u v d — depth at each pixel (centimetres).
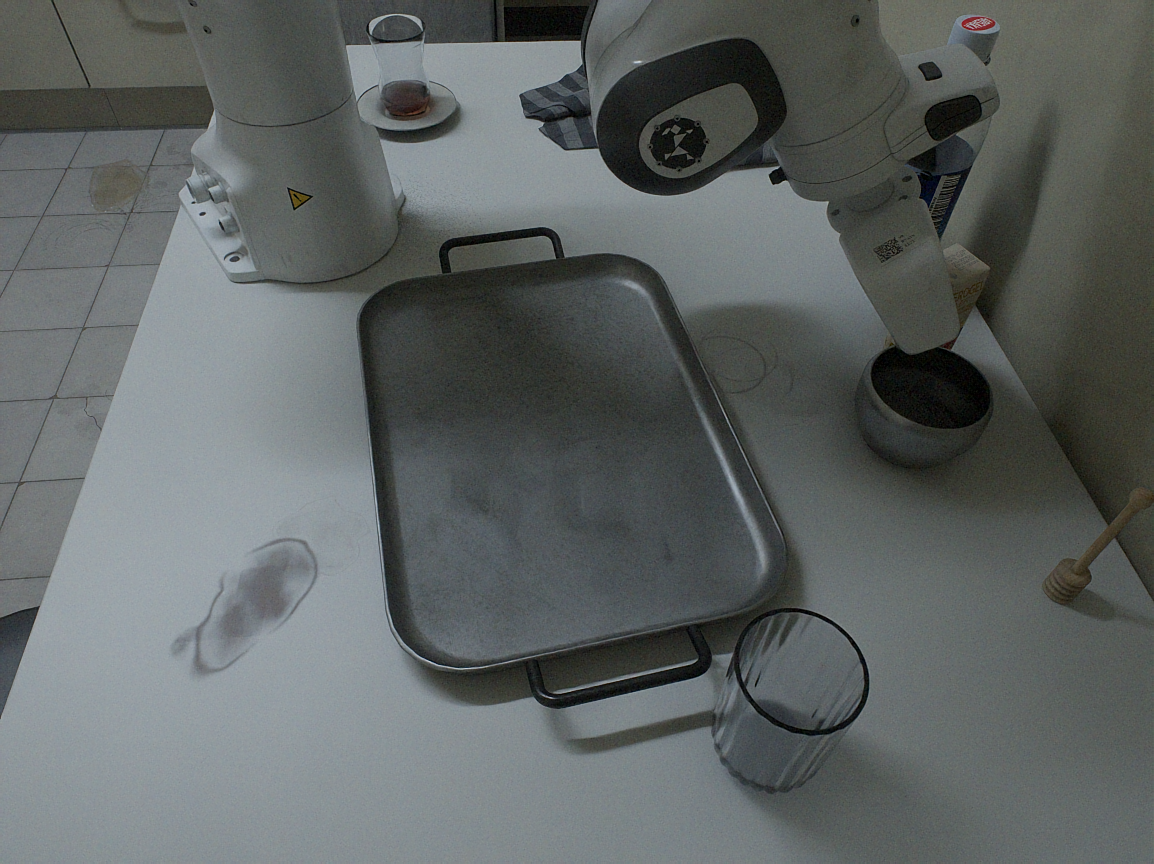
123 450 61.3
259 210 69.2
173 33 200.0
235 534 56.9
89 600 53.4
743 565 56.0
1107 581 56.3
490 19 201.2
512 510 58.4
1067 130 63.0
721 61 46.2
